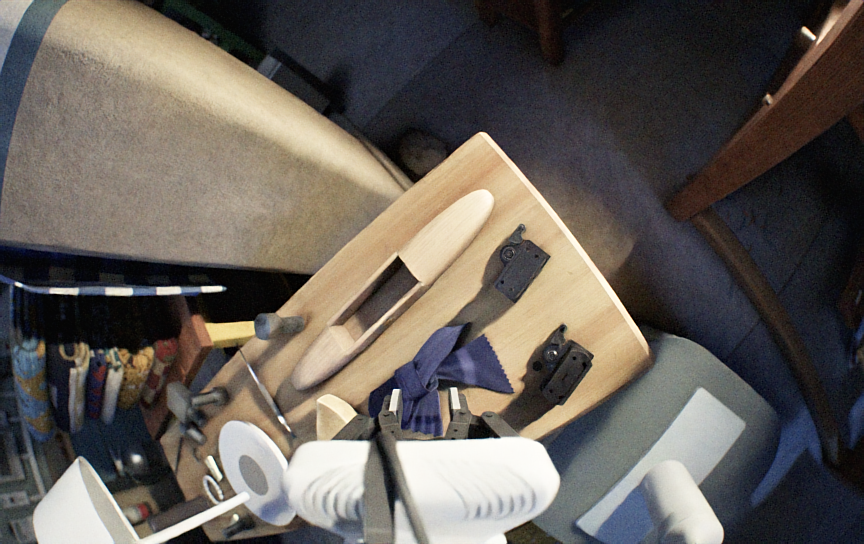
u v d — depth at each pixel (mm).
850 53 75
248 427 403
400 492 76
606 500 451
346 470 84
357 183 600
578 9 695
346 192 597
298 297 399
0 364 757
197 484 499
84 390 380
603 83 788
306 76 921
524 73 876
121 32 170
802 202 537
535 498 81
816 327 497
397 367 343
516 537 768
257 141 378
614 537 431
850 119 188
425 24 1017
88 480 179
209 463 460
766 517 463
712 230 588
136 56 189
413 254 310
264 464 389
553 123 838
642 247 736
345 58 1137
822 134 486
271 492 385
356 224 707
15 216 155
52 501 112
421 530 68
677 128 705
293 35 1293
